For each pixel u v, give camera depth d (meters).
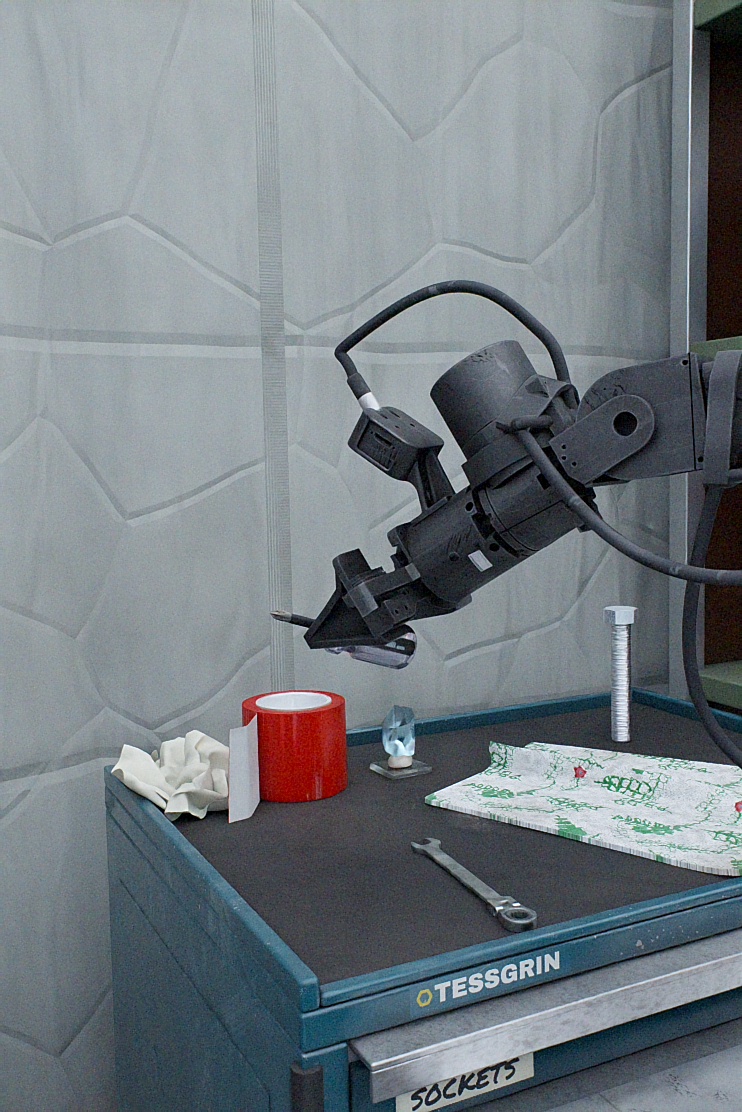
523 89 1.246
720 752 1.029
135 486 1.079
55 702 1.061
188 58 1.072
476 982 0.620
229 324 1.113
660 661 1.415
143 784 0.874
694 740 1.073
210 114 1.088
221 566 1.123
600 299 1.321
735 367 0.547
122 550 1.082
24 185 1.025
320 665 1.179
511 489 0.619
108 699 1.098
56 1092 1.079
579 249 1.298
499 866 0.759
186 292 1.084
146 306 1.067
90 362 1.060
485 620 1.276
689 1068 0.644
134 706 1.100
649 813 0.848
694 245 1.253
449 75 1.200
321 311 1.154
